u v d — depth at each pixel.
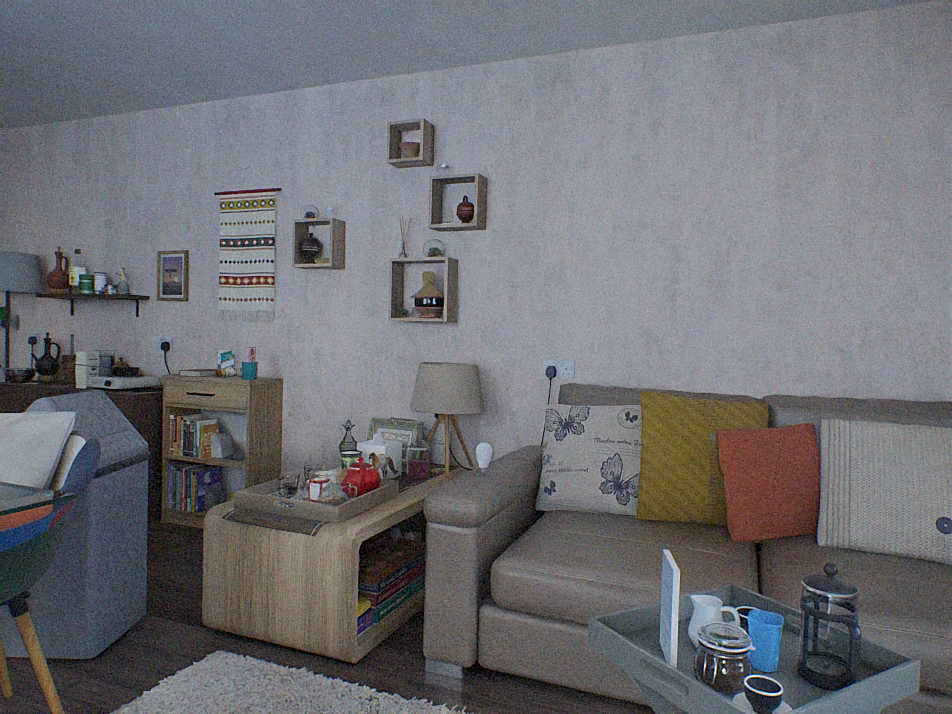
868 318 2.579
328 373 3.528
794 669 1.291
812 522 2.211
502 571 1.976
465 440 3.234
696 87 2.805
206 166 3.821
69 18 2.815
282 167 3.619
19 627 1.649
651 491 2.314
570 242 3.021
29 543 1.524
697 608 1.364
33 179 4.379
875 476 2.075
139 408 3.543
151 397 3.612
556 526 2.264
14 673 2.032
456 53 3.059
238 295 3.739
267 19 2.774
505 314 3.145
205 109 3.817
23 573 1.532
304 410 3.590
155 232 3.978
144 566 2.410
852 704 1.126
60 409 2.123
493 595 2.007
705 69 2.790
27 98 3.839
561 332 3.043
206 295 3.836
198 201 3.848
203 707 1.834
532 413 3.102
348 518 2.239
